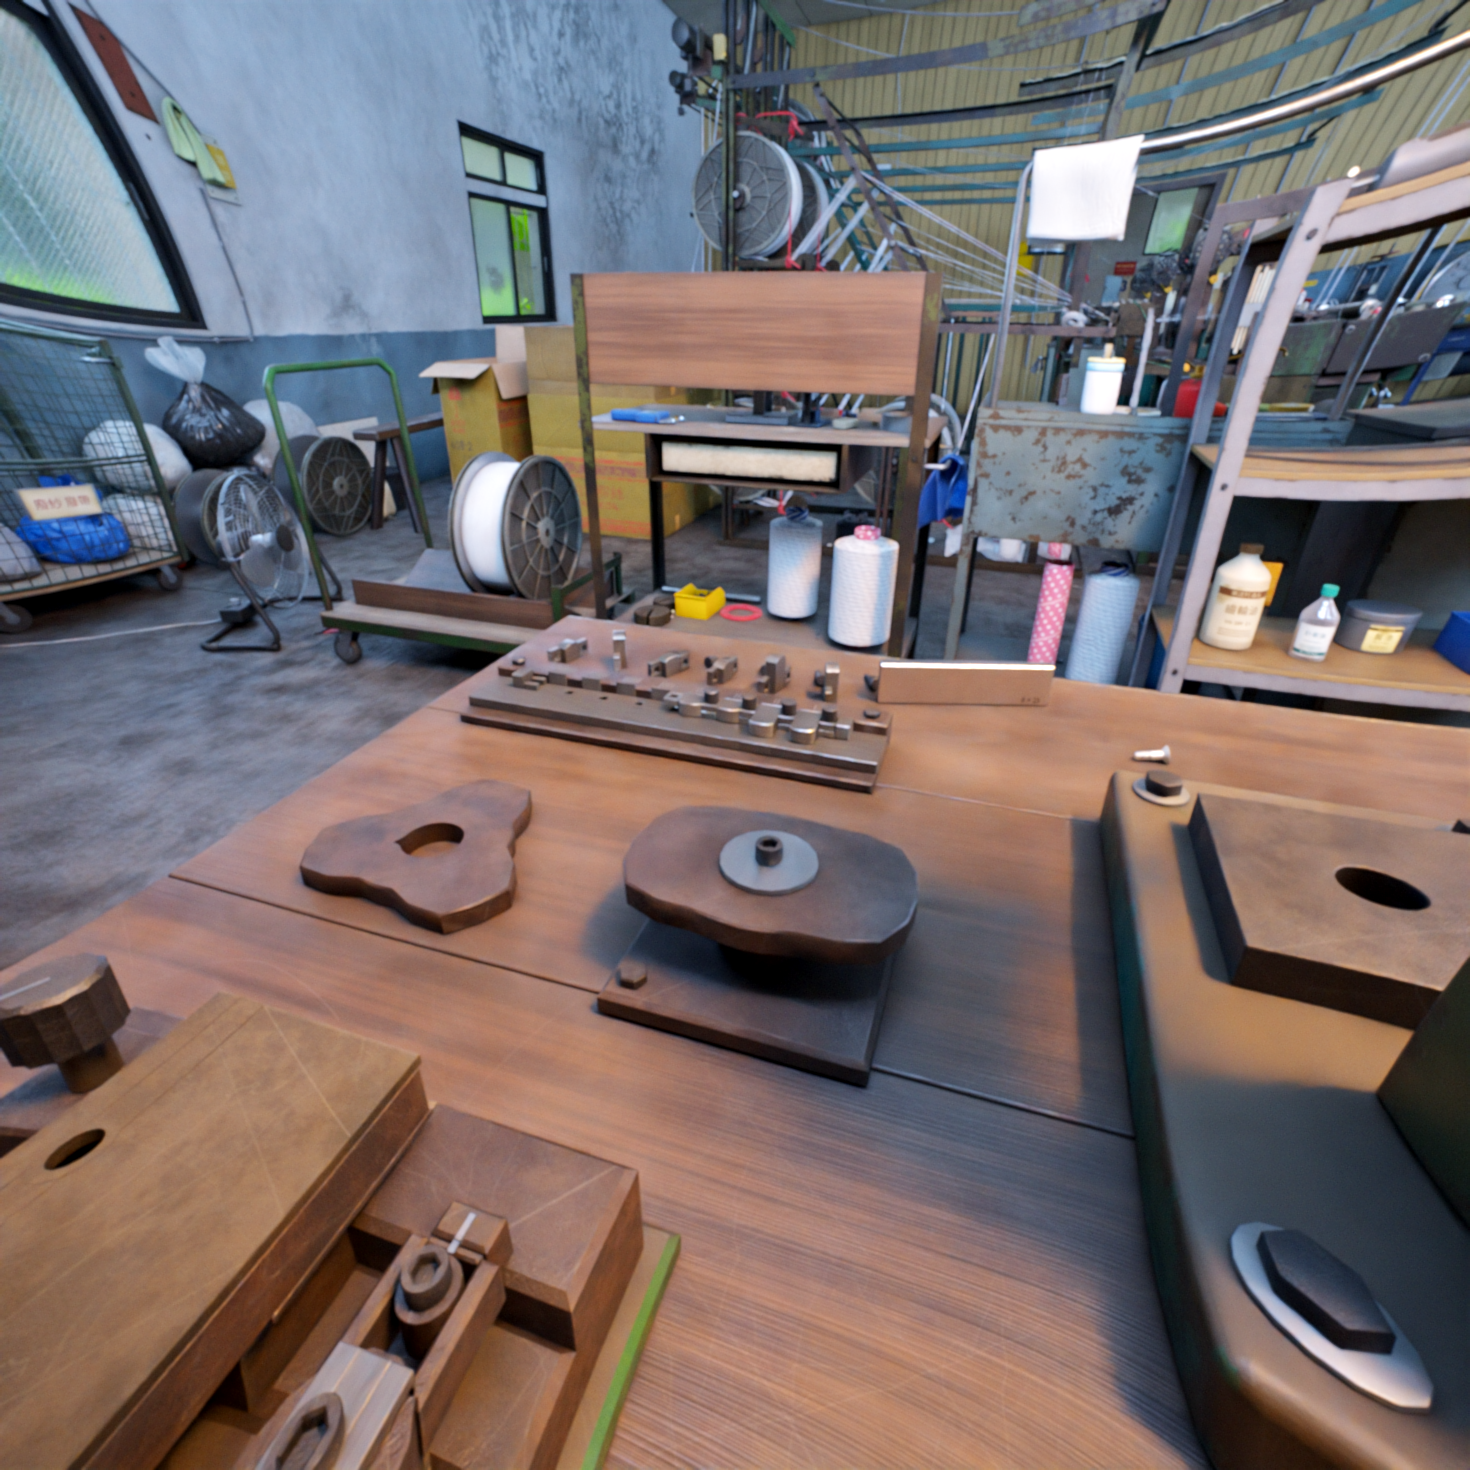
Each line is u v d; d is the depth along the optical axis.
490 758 0.424
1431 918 0.250
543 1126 0.235
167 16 3.880
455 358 5.688
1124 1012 0.264
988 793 0.397
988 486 1.897
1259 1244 0.175
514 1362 0.157
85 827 1.877
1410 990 0.227
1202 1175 0.191
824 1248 0.205
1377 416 1.832
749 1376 0.180
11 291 3.432
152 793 2.006
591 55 6.742
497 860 0.330
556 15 6.270
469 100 5.462
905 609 2.080
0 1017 0.166
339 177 4.573
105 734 2.279
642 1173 0.222
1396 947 0.238
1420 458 1.457
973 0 7.834
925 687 0.481
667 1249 0.195
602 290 1.985
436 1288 0.139
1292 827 0.291
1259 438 1.688
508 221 6.060
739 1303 0.193
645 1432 0.173
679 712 0.444
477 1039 0.262
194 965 0.290
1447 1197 0.192
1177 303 4.797
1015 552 3.871
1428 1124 0.194
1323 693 1.527
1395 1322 0.173
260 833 0.363
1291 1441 0.161
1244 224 7.852
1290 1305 0.169
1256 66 4.144
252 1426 0.155
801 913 0.256
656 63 7.777
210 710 2.417
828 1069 0.247
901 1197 0.217
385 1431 0.128
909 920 0.256
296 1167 0.152
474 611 2.556
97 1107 0.165
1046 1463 0.172
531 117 6.089
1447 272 7.380
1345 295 7.712
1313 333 3.159
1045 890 0.331
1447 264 7.415
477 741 0.441
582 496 4.260
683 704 0.439
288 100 4.299
